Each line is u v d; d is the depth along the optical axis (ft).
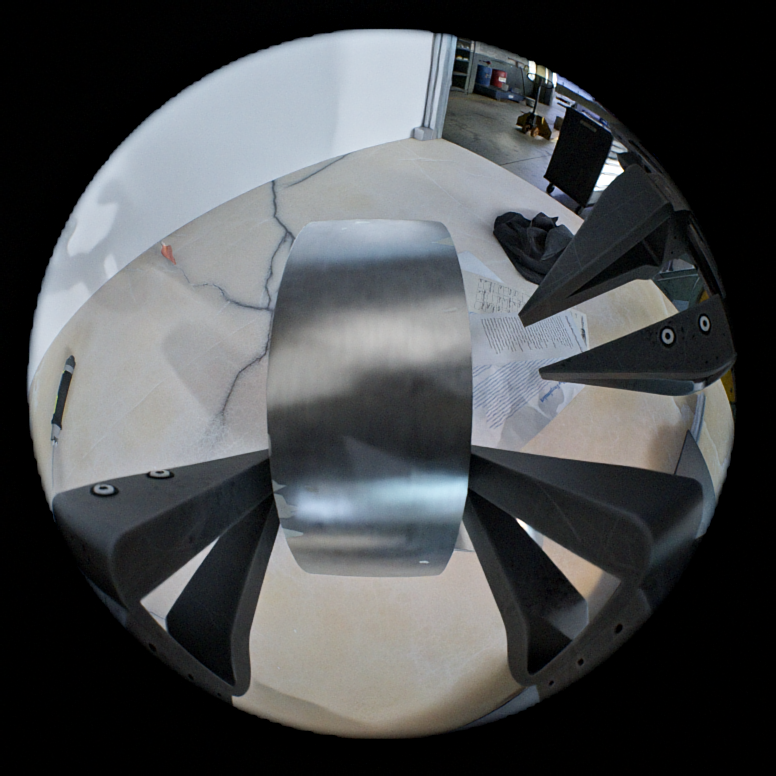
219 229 1.667
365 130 2.066
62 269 1.049
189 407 1.168
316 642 0.824
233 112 1.279
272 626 0.836
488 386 1.284
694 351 0.185
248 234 1.640
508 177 2.168
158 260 1.549
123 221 1.302
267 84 1.230
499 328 1.418
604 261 0.275
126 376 1.205
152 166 1.183
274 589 0.901
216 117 1.228
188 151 1.301
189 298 1.416
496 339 1.389
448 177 2.047
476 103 12.597
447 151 2.301
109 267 1.433
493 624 0.872
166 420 1.134
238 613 0.164
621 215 0.238
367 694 0.727
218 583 0.180
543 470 0.183
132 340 1.293
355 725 0.622
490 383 1.291
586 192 6.289
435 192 1.922
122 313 1.367
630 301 1.630
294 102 1.493
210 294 1.430
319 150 1.981
